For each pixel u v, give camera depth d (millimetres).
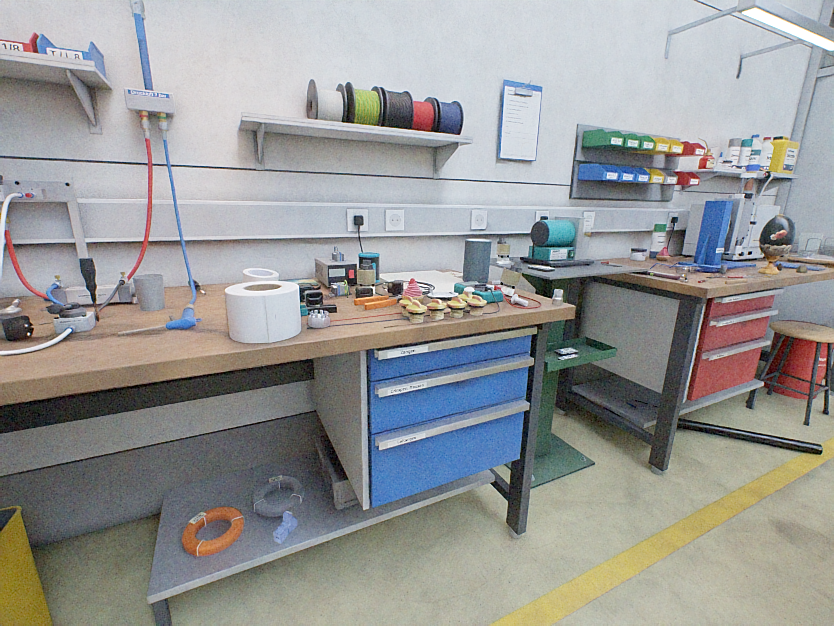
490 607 1210
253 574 1302
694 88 2331
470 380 1139
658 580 1308
